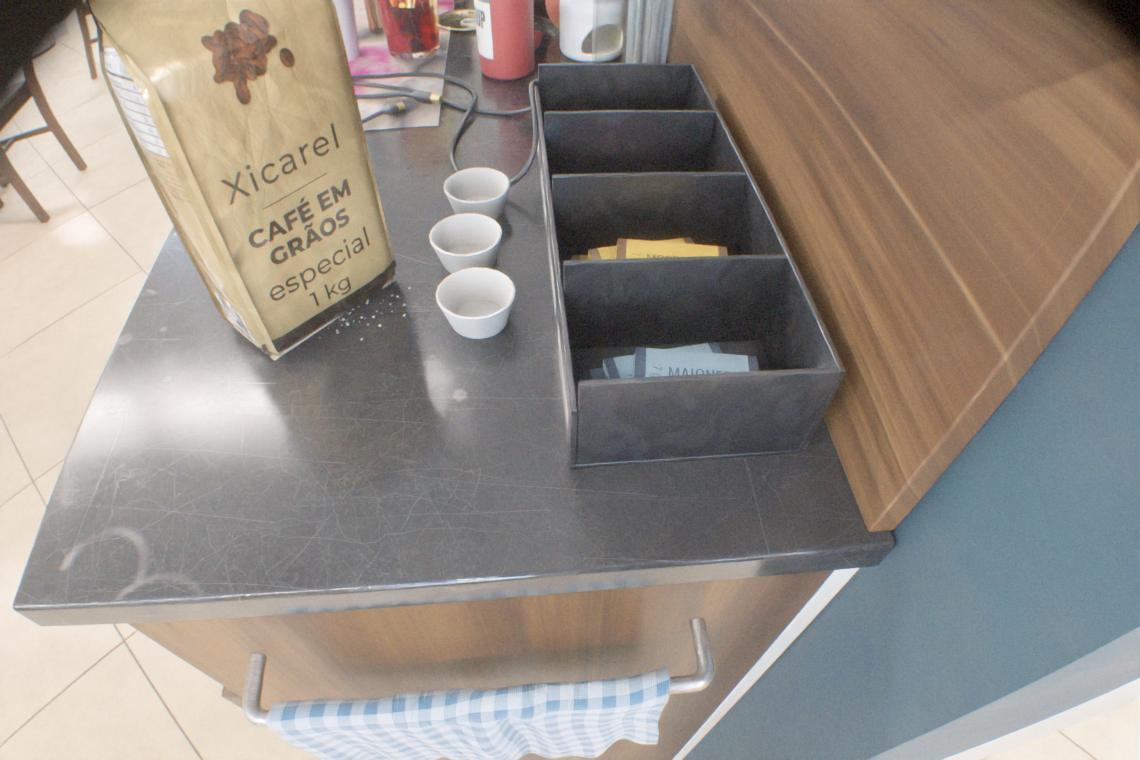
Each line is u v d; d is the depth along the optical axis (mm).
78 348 1684
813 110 376
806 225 405
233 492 360
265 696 508
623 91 557
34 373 1628
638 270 378
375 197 409
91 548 335
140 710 1142
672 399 332
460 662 477
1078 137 186
